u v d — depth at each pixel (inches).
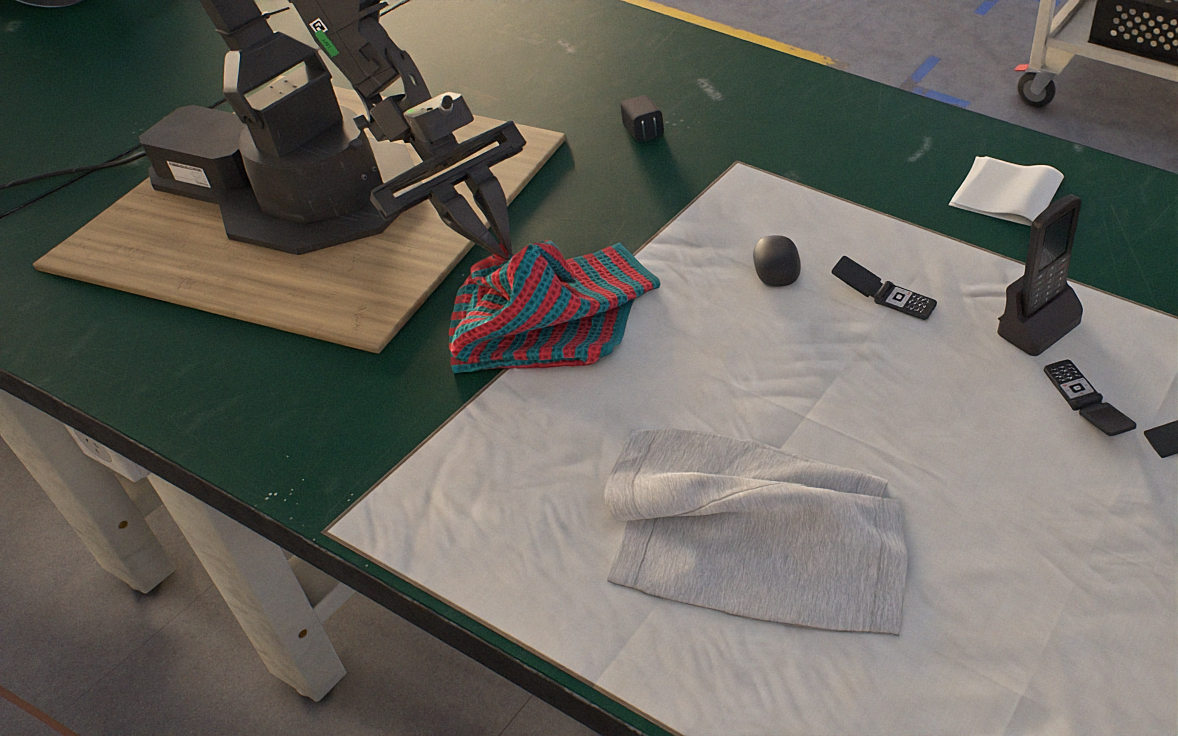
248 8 45.42
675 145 54.81
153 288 45.95
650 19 63.75
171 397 42.20
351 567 37.00
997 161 54.09
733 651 34.90
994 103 115.56
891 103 57.96
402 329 45.06
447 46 61.04
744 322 45.69
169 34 61.19
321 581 63.63
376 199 41.69
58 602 71.41
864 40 124.42
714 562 37.00
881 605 35.97
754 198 51.79
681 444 40.65
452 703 66.75
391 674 68.04
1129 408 42.66
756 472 39.55
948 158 54.48
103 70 58.41
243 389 42.56
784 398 42.65
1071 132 111.91
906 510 38.93
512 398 42.41
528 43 61.49
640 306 46.27
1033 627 35.73
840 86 59.06
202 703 66.60
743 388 42.99
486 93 57.77
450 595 36.20
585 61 60.29
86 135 54.22
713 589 36.28
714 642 35.11
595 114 56.62
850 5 130.16
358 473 39.75
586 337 44.48
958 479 39.97
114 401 42.02
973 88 117.60
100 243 47.91
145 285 46.07
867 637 35.34
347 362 43.67
